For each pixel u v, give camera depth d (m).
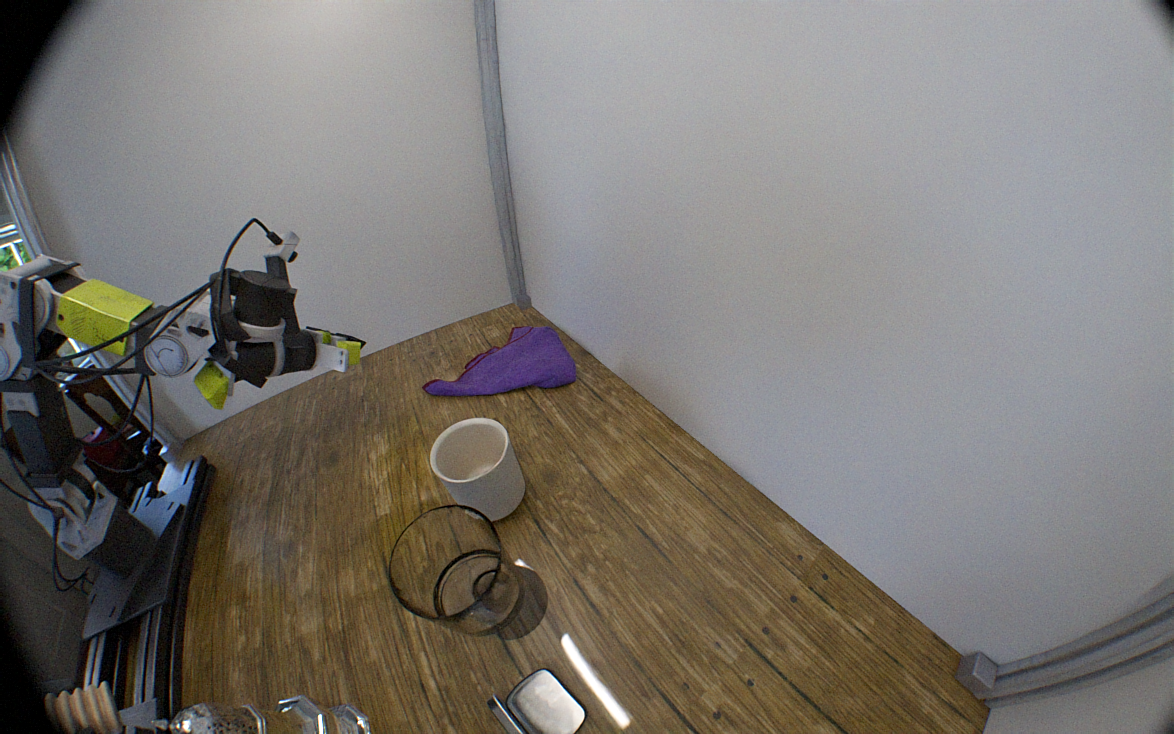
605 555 0.295
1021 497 0.122
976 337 0.132
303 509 0.300
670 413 0.442
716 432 0.377
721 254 0.272
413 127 0.426
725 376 0.330
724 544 0.301
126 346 0.116
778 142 0.186
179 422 0.336
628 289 0.407
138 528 0.149
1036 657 0.099
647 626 0.241
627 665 0.214
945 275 0.137
